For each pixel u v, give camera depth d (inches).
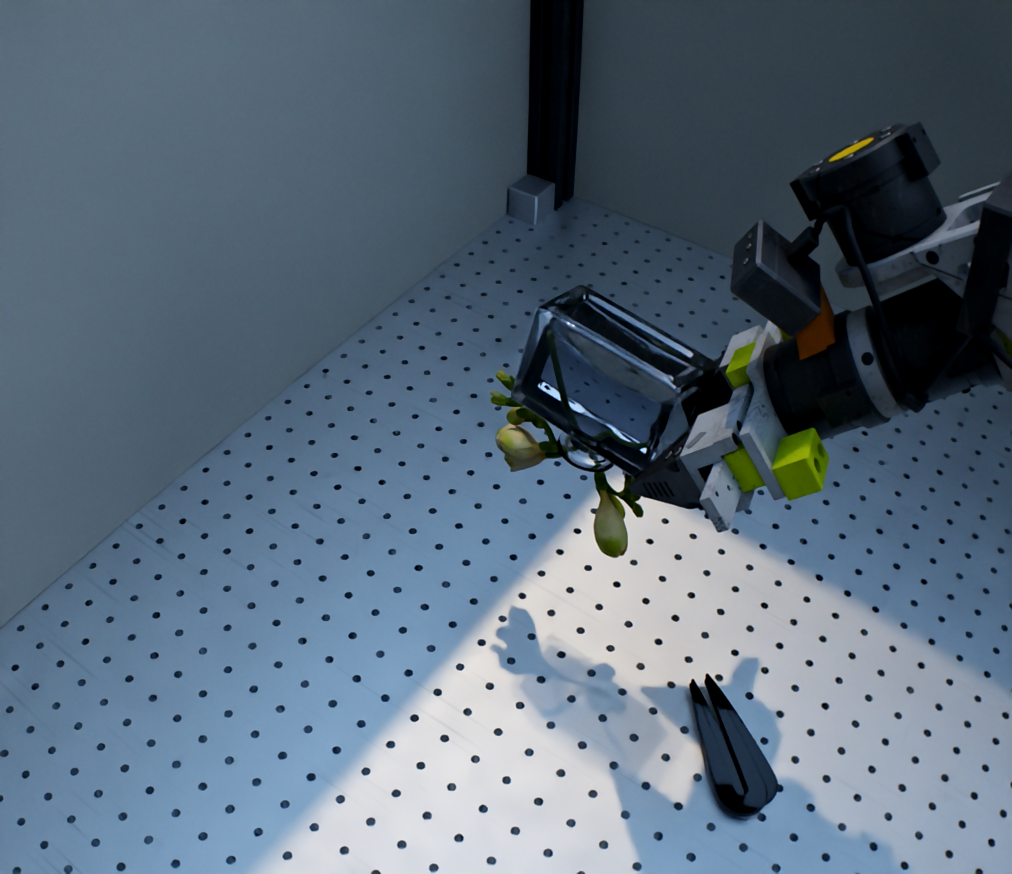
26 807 25.07
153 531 30.89
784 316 17.14
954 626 25.42
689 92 33.73
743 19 30.12
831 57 28.72
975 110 26.10
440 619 27.72
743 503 18.50
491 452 31.65
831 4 27.41
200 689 27.01
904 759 23.08
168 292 27.82
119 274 26.03
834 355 17.44
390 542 29.68
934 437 30.22
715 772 23.40
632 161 37.75
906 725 23.70
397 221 34.76
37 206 22.81
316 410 33.69
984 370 15.53
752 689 25.11
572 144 38.78
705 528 28.79
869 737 23.66
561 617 27.33
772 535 28.34
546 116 37.82
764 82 31.24
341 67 28.46
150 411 29.71
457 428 32.49
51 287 24.44
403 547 29.51
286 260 31.15
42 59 20.70
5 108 20.67
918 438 30.26
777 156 32.88
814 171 16.16
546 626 27.19
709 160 35.14
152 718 26.54
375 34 28.81
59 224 23.62
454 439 32.18
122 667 27.71
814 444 17.66
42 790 25.37
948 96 26.51
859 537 27.91
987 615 25.48
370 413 33.34
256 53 25.60
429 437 32.34
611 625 26.97
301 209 30.45
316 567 29.35
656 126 35.81
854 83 28.74
